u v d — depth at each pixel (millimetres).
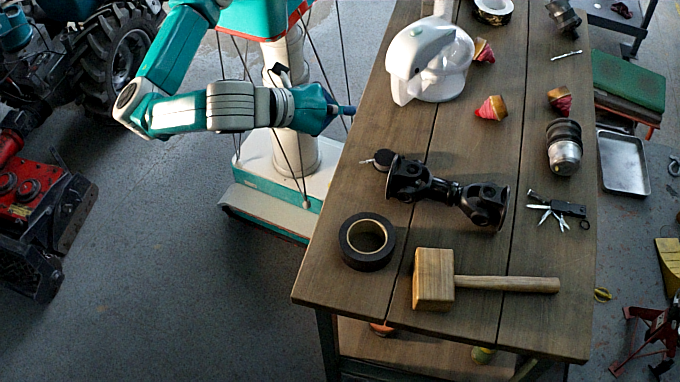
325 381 1758
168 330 1877
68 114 2518
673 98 2490
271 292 1959
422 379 1543
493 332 1026
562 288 1072
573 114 1348
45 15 2324
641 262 1399
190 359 1814
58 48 2191
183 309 1924
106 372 1780
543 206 1176
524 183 1226
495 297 1069
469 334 1026
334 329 1319
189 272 2010
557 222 1163
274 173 1960
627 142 1642
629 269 1389
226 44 2751
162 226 2129
